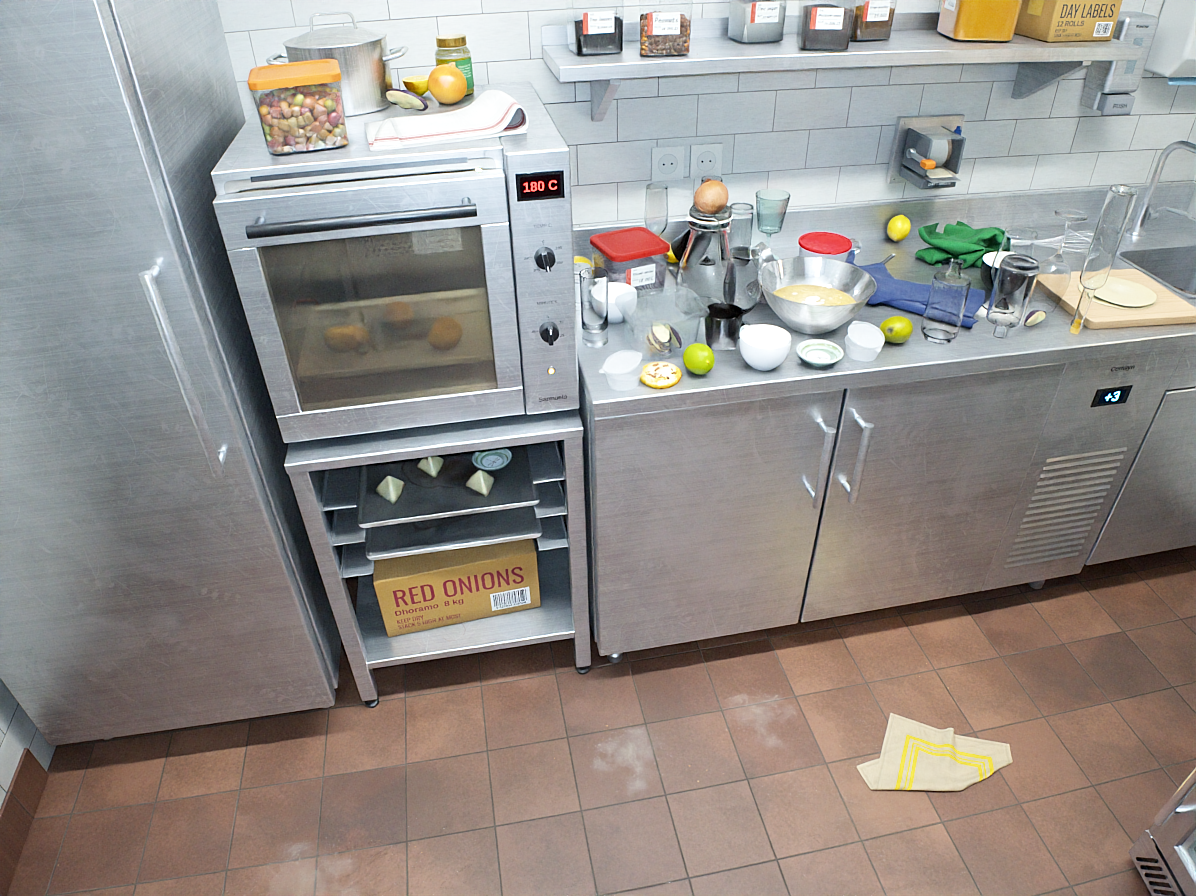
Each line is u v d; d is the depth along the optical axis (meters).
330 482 1.754
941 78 1.977
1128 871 1.656
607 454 1.644
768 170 2.043
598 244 1.863
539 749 1.952
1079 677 2.074
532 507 1.974
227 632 1.699
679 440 1.657
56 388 1.304
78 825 1.794
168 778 1.895
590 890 1.673
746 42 1.746
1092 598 2.296
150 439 1.394
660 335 1.667
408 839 1.771
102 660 1.681
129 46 1.093
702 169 1.999
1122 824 1.742
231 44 1.652
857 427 1.727
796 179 2.071
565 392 1.627
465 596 2.003
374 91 1.561
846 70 1.925
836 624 2.250
